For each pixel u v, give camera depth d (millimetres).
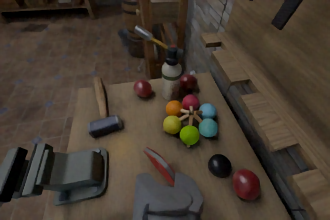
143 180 215
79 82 1806
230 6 470
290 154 345
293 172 344
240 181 343
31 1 2501
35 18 2734
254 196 331
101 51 2191
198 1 682
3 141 1344
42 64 1982
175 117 439
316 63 231
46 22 2658
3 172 282
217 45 395
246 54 356
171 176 323
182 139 419
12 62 1989
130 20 1728
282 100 274
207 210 354
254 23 339
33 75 1855
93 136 445
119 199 362
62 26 2590
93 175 339
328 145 223
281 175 380
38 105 1590
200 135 469
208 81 614
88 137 454
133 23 1750
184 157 426
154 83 598
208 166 406
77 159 347
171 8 847
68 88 1744
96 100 539
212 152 437
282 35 278
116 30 2562
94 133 435
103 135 459
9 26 2539
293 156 338
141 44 1965
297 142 225
